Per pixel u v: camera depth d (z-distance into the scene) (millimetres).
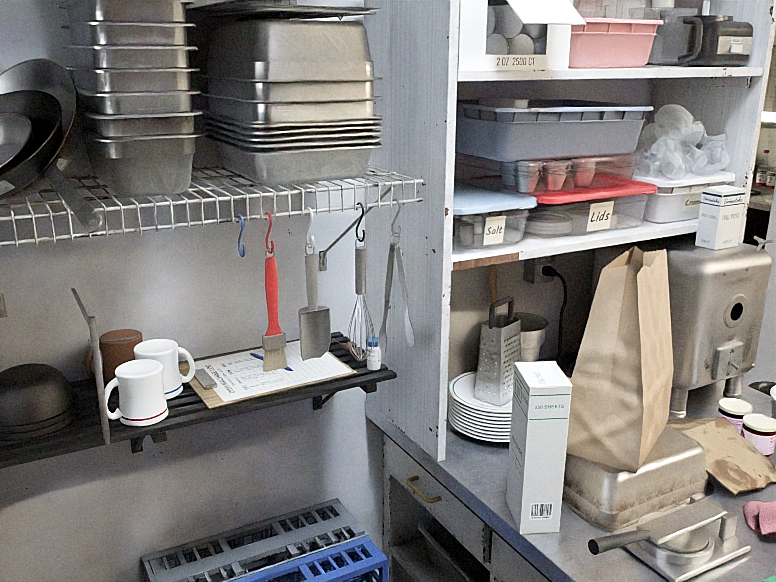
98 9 1100
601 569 1299
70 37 1372
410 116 1523
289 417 1825
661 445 1510
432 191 1491
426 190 1511
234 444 1771
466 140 1644
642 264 1472
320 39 1280
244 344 1713
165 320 1606
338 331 1809
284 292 1726
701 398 1941
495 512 1460
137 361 1387
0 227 1401
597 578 1277
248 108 1286
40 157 1125
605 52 1580
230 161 1442
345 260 1782
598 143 1655
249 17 1494
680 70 1667
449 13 1353
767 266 1803
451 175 1447
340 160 1355
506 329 1681
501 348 1680
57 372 1365
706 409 1881
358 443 1950
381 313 1769
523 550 1393
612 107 1621
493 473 1593
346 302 1815
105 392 1330
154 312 1590
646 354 1373
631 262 1523
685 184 1792
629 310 1360
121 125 1155
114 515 1672
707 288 1717
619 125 1665
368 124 1362
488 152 1582
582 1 1741
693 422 1700
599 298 1374
